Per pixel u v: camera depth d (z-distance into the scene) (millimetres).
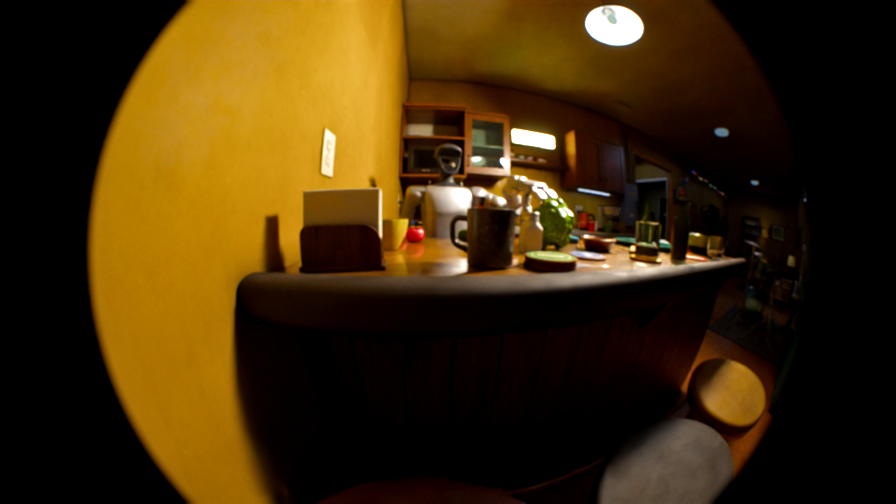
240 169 196
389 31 820
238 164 190
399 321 228
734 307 1378
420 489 186
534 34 1208
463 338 413
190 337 108
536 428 495
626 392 532
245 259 223
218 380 132
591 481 457
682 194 388
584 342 453
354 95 587
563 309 247
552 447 533
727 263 337
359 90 623
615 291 255
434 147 1910
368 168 889
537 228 502
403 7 962
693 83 825
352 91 562
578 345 452
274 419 213
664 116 1743
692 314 533
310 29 233
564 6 780
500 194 2430
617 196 2609
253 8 75
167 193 82
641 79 1288
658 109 1664
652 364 530
